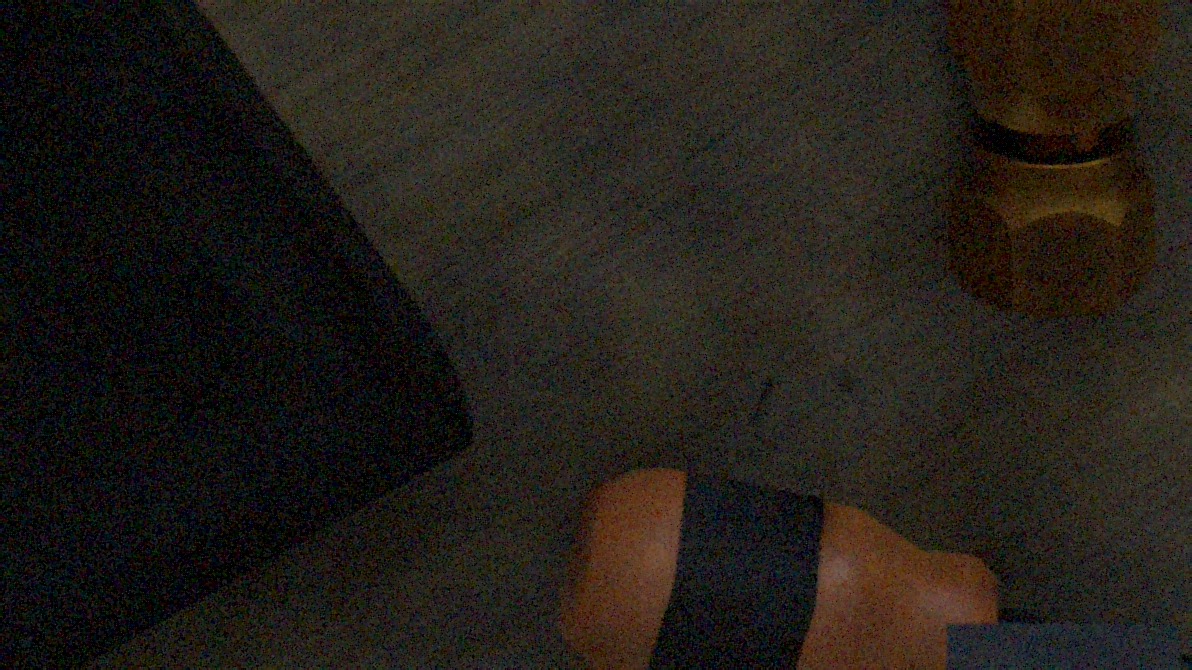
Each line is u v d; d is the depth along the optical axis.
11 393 0.467
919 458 0.500
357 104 0.469
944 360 0.494
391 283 0.475
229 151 0.451
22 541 0.476
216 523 0.473
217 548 0.474
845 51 0.473
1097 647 0.076
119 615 0.477
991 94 0.455
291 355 0.468
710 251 0.483
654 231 0.481
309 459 0.471
